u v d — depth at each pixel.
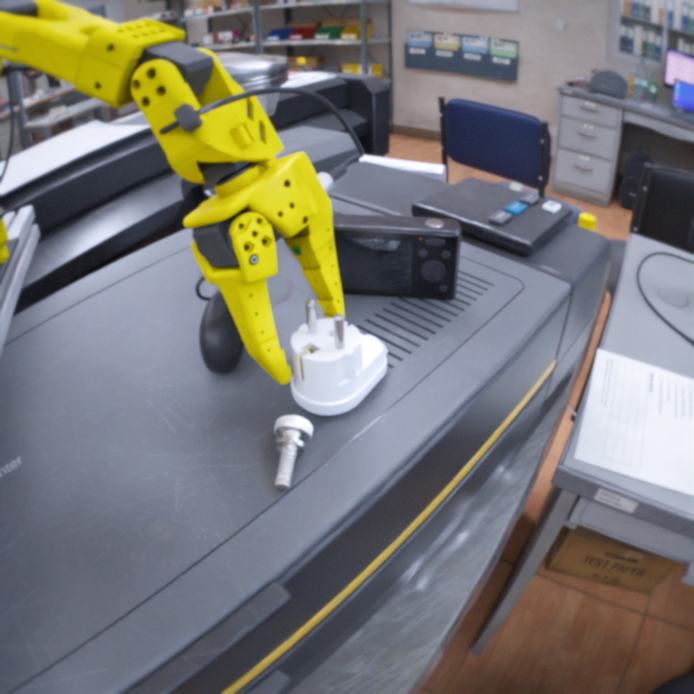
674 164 2.875
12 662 0.154
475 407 0.304
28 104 3.083
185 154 0.211
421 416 0.278
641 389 0.568
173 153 0.211
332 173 0.272
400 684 0.326
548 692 0.858
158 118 0.201
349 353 0.261
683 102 2.378
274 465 0.254
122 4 5.040
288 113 1.200
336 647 0.336
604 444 0.504
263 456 0.259
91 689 0.152
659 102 2.790
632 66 2.755
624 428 0.520
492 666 0.936
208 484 0.245
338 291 0.284
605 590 1.047
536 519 1.252
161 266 0.428
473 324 0.343
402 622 0.371
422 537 0.336
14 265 0.422
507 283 0.385
